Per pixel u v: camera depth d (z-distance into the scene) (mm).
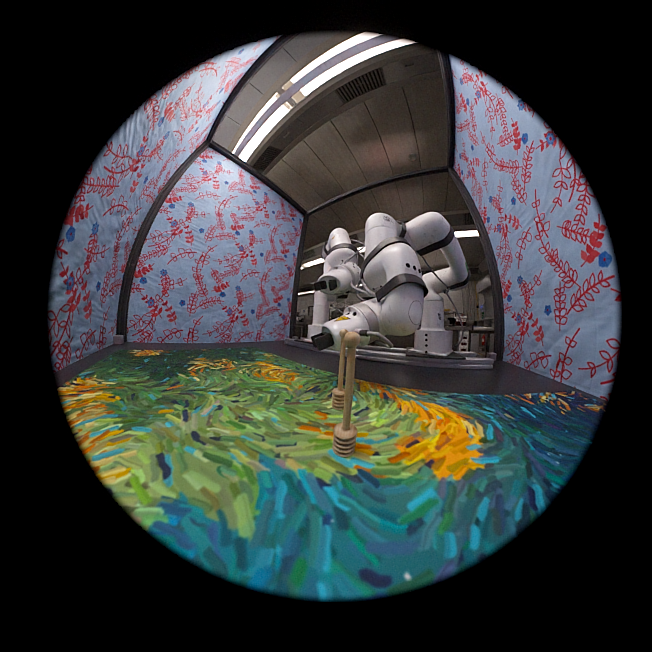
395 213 2197
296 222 859
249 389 174
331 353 508
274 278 743
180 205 261
